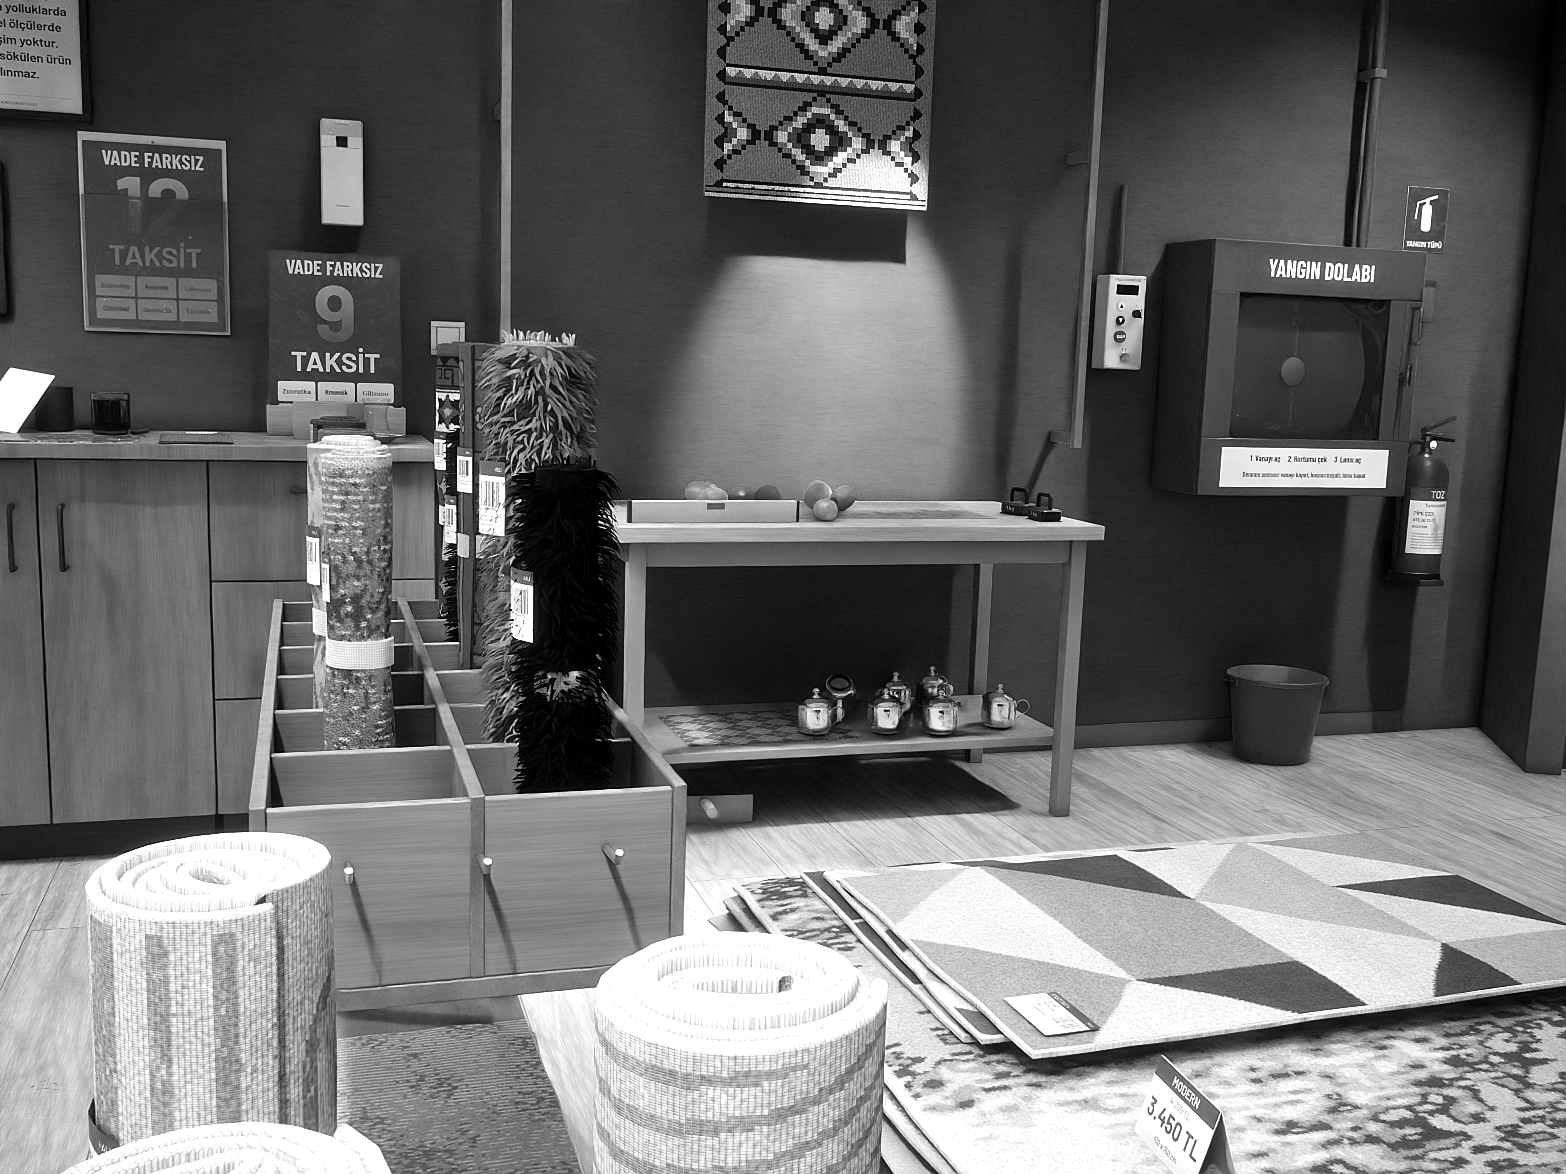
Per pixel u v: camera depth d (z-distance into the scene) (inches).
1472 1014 64.30
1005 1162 51.18
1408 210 178.83
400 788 51.73
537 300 149.99
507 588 54.32
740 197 148.43
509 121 140.94
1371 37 173.76
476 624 66.78
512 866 46.82
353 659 52.77
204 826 131.49
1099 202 166.71
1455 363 184.48
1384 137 176.39
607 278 151.73
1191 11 166.41
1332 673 186.26
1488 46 178.73
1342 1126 54.29
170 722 127.20
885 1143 55.90
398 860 45.71
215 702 128.06
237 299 141.61
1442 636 190.49
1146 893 73.85
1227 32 168.13
